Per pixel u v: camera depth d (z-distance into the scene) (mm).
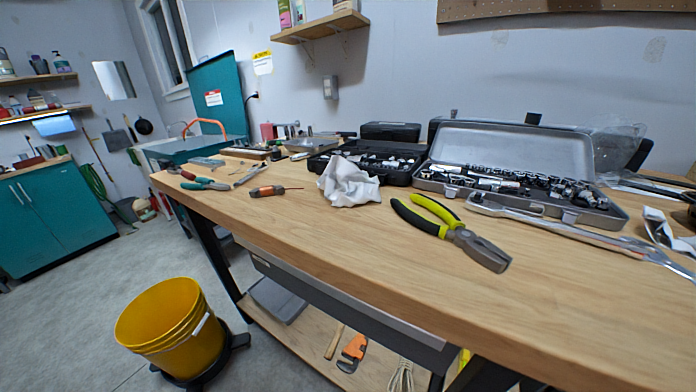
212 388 785
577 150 376
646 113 428
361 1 691
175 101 1882
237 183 433
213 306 1161
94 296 1201
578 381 122
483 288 181
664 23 334
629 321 133
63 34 1391
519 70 555
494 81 604
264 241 296
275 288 965
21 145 1359
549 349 128
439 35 624
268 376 836
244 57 1128
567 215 257
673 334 117
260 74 1123
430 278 197
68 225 1468
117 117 1944
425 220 260
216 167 572
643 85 409
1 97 1172
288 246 261
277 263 317
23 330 931
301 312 890
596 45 432
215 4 1053
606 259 195
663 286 154
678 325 121
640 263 183
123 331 611
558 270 190
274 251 293
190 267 1461
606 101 470
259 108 1259
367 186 331
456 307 166
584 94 493
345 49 809
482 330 152
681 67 348
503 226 265
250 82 1196
